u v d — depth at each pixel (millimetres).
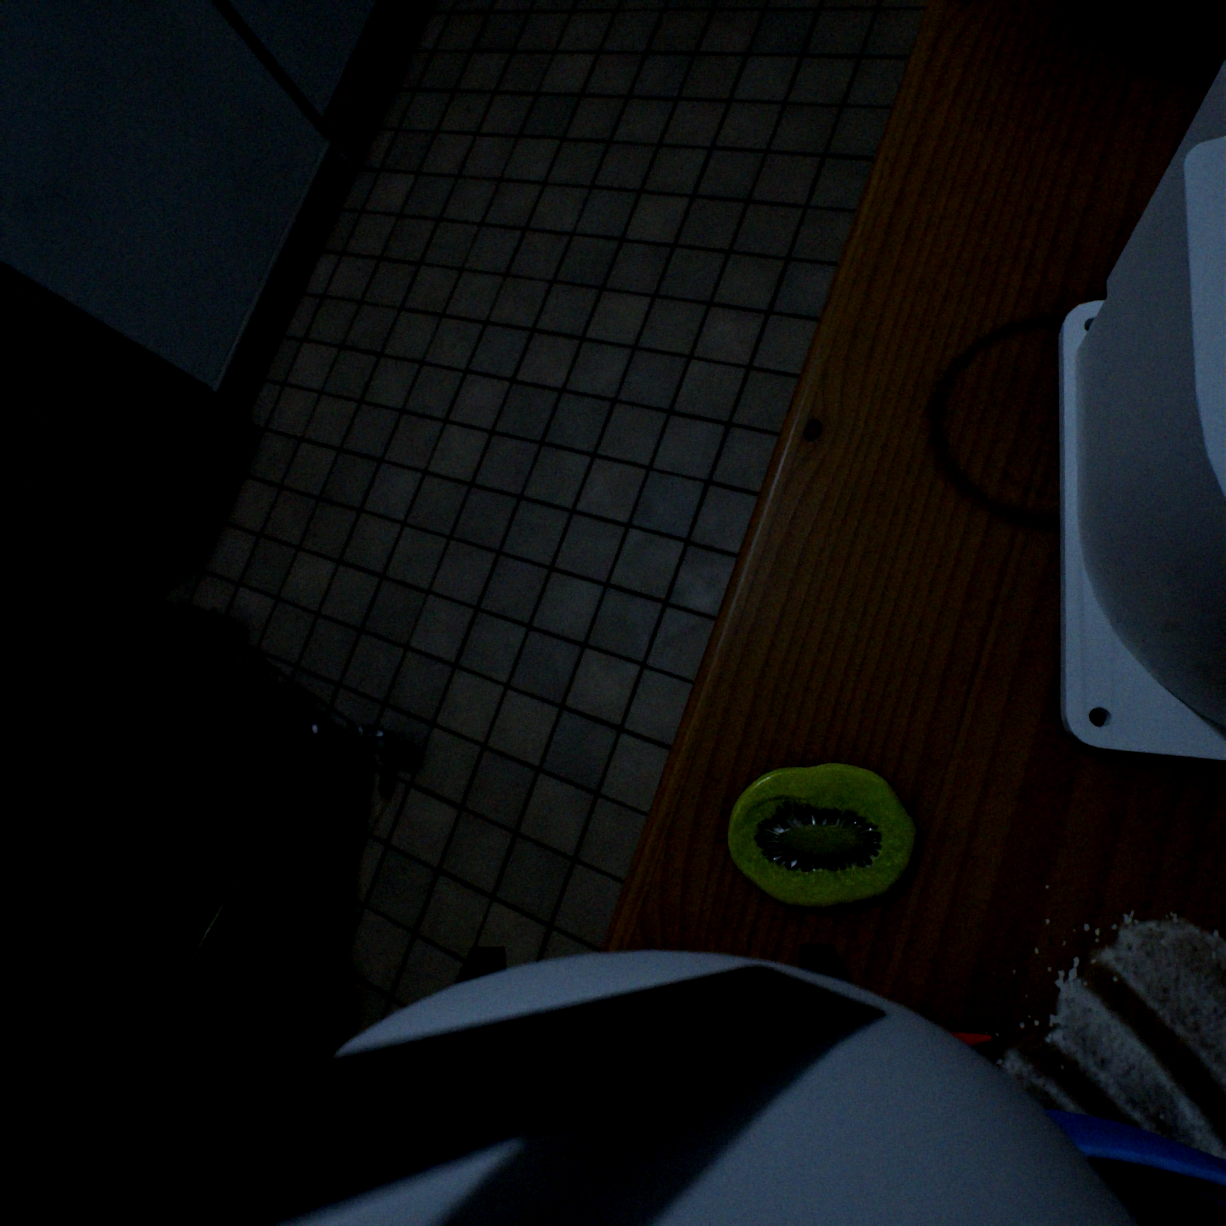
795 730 208
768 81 1297
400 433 1361
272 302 1543
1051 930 179
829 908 195
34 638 805
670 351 1231
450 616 1242
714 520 1142
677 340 1232
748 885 202
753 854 198
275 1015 1174
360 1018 1130
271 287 1496
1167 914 173
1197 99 213
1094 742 180
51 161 1042
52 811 730
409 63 1587
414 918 1141
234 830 998
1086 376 191
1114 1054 170
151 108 1140
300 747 1044
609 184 1349
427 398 1361
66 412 1136
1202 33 217
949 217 228
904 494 213
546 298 1333
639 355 1247
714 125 1310
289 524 1392
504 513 1256
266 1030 1173
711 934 202
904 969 186
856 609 210
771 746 209
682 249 1270
